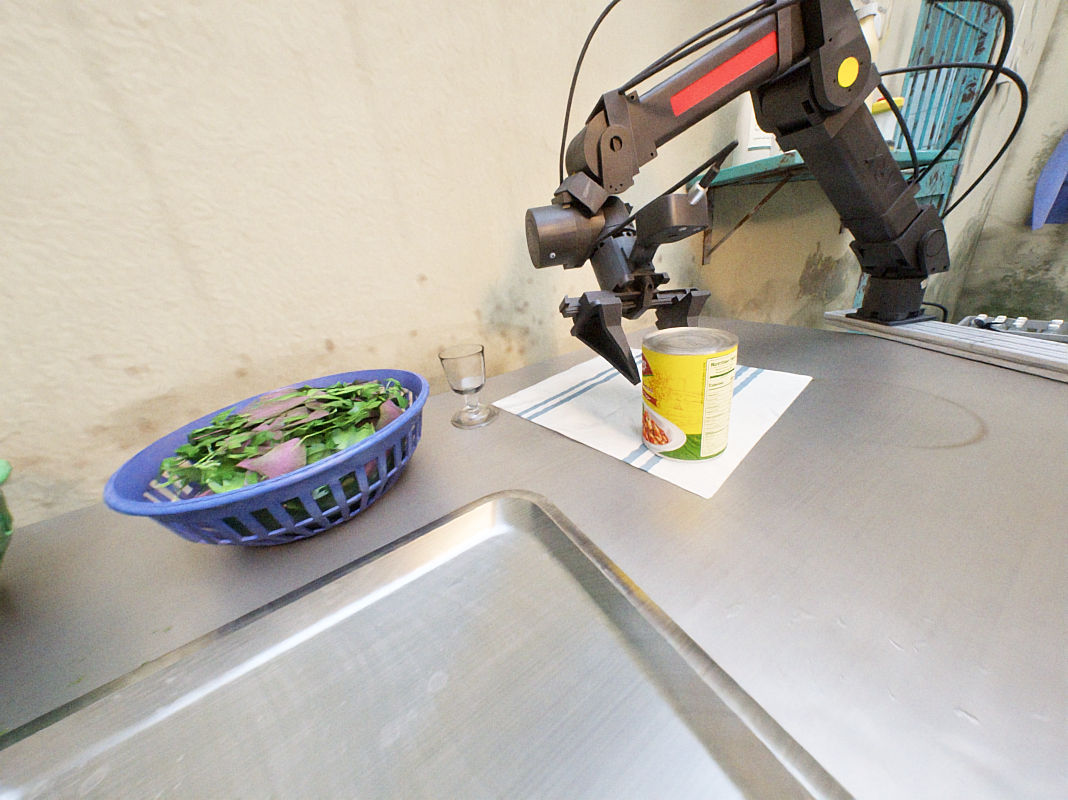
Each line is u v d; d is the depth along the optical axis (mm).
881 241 453
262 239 388
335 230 420
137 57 311
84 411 352
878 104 802
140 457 270
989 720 133
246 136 360
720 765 130
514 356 599
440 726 152
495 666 171
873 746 130
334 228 419
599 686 158
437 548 235
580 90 532
